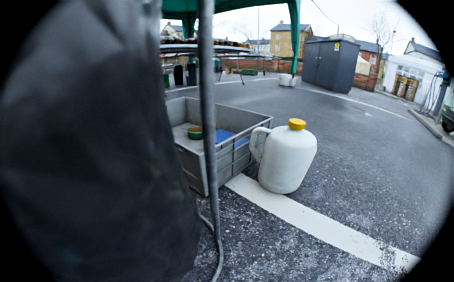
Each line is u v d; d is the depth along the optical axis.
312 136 0.450
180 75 2.579
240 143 0.694
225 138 0.734
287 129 0.459
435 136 1.023
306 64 3.500
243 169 0.646
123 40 0.052
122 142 0.071
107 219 0.065
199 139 0.860
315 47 2.930
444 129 1.292
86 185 0.054
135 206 0.086
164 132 0.120
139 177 0.087
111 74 0.054
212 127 0.164
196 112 0.971
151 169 0.093
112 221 0.068
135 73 0.067
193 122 1.043
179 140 0.855
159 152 0.104
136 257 0.084
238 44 2.177
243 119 0.756
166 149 0.124
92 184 0.057
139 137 0.080
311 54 3.170
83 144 0.050
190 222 0.179
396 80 4.757
